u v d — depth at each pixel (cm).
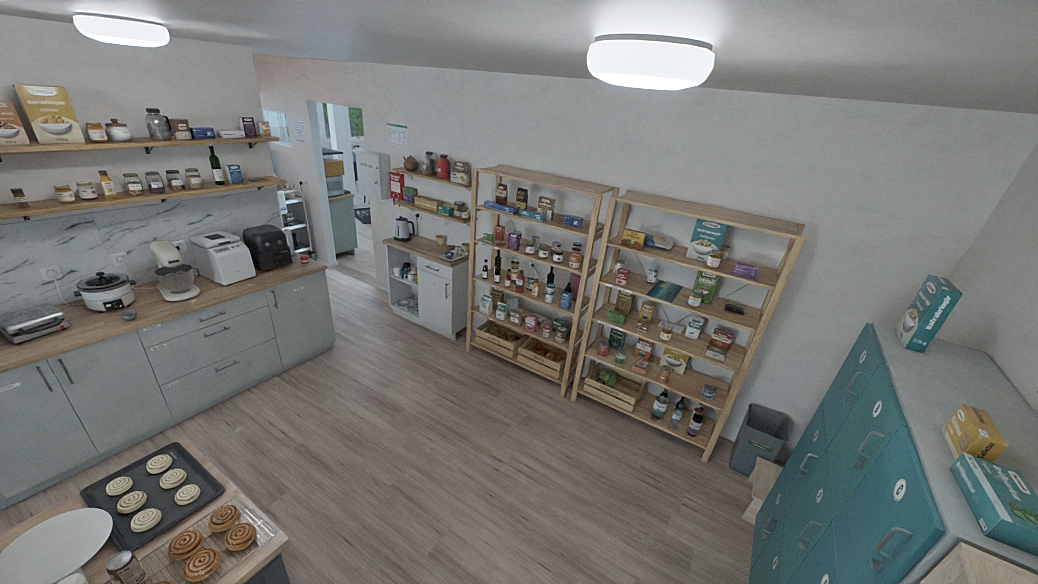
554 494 272.7
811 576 147.8
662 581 228.7
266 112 865.3
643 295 287.4
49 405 229.3
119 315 248.7
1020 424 129.4
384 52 220.4
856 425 158.2
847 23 58.2
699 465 306.0
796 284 268.2
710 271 257.5
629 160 297.2
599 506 267.6
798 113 236.8
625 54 84.9
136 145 251.5
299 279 336.3
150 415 274.5
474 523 249.6
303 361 372.6
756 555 223.7
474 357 403.6
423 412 330.0
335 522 242.4
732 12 58.6
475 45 138.9
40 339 228.7
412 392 350.1
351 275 544.8
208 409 312.3
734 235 277.7
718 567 238.5
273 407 320.2
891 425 131.6
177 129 270.0
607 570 231.5
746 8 55.7
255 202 341.9
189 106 285.3
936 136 210.4
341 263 576.7
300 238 574.7
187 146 291.6
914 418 127.4
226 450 280.6
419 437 306.3
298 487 260.6
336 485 264.3
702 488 287.6
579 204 330.4
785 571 174.0
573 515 260.2
